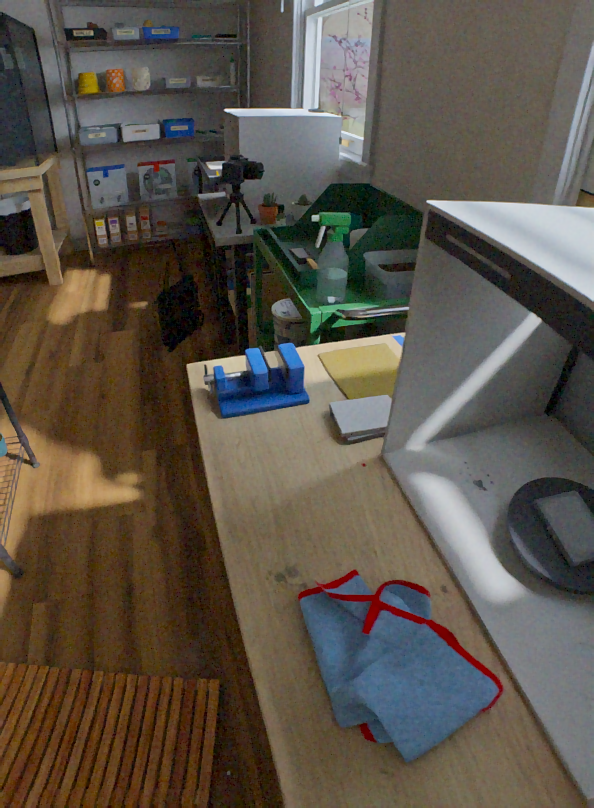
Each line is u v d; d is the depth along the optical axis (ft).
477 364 1.734
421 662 1.138
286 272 3.669
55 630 3.404
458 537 1.537
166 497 4.751
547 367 1.917
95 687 3.012
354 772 0.944
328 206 4.245
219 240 4.477
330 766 0.954
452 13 2.767
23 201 8.659
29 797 2.451
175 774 2.599
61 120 8.729
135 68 7.856
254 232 4.211
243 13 8.599
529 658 1.162
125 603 3.703
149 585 3.881
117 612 3.622
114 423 5.647
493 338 1.677
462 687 1.084
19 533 4.162
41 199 7.867
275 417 2.059
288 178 4.901
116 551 4.141
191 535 4.381
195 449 5.370
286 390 2.160
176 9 8.151
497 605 1.314
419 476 1.775
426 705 1.021
